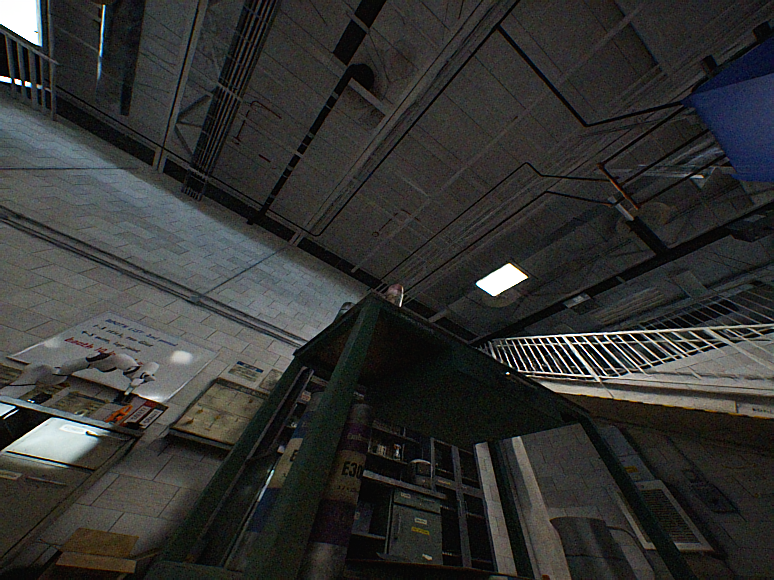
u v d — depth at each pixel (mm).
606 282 3939
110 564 1269
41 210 2825
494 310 5371
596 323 6948
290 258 4934
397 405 763
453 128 4321
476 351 762
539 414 718
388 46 3733
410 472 2504
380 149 4629
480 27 3516
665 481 2874
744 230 2973
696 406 2351
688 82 3118
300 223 5786
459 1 3384
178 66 3485
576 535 616
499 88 3925
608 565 558
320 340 748
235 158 4982
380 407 783
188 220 4068
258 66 3850
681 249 3412
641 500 677
